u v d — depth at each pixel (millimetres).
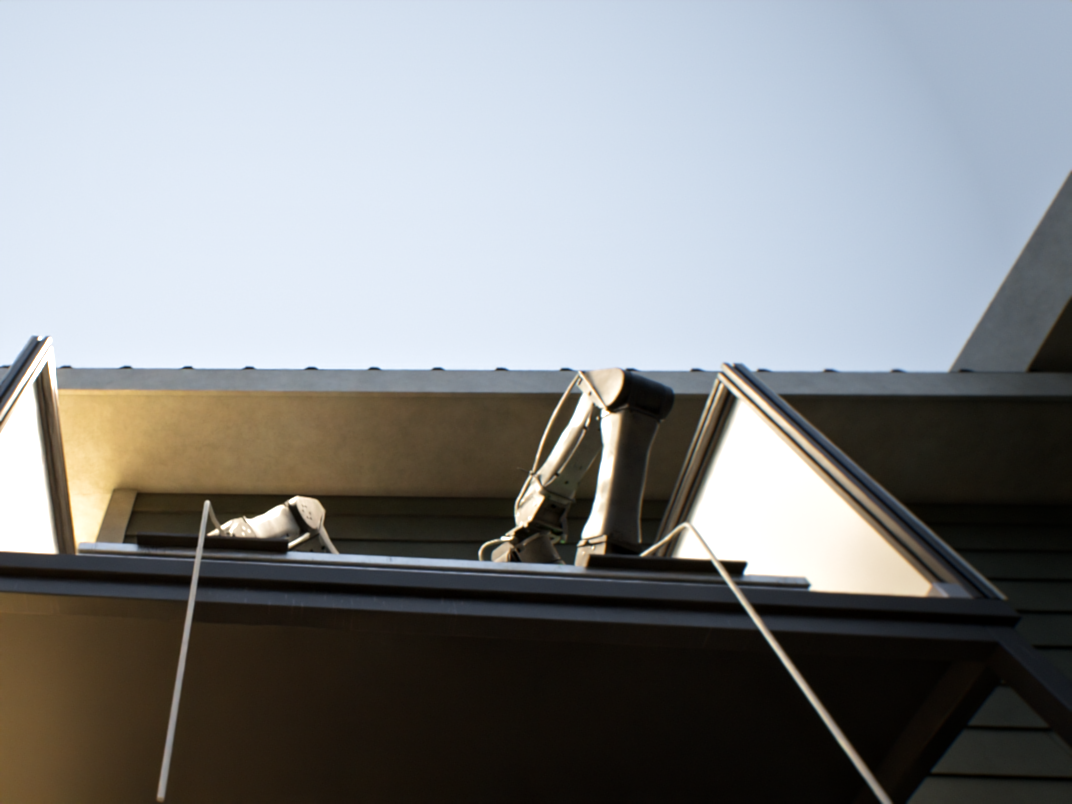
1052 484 2829
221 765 1095
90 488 3069
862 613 888
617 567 960
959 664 909
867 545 1112
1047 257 2795
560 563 1261
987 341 3029
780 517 1303
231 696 1018
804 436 1213
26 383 1360
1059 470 2797
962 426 2726
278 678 996
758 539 1358
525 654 950
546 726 1016
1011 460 2786
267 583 912
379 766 1077
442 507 2931
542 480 1296
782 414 1272
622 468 1117
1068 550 2644
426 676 979
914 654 875
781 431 1265
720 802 1079
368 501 2978
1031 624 2367
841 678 943
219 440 2920
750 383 1366
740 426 1425
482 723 1020
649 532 2780
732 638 877
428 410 2805
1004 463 2794
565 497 1288
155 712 1043
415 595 907
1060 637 2314
